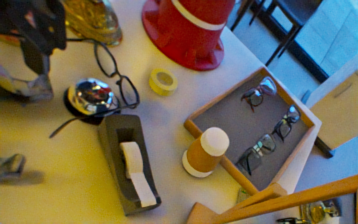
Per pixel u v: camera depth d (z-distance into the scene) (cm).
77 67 42.4
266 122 61.9
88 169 37.1
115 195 37.6
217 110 54.6
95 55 43.2
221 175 49.3
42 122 36.4
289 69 229.8
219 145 38.0
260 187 52.5
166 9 50.8
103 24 44.3
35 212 32.0
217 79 59.7
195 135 48.5
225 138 39.1
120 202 37.2
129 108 43.9
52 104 38.1
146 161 37.9
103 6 43.7
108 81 44.4
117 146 35.7
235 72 64.3
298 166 63.1
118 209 37.1
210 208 45.1
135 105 41.1
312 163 193.2
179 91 52.0
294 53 242.8
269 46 226.8
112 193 37.5
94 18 43.3
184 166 44.2
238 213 32.9
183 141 47.7
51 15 30.5
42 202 32.8
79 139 38.1
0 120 34.4
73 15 43.1
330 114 183.7
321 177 192.2
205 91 56.0
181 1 47.7
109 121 35.1
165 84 48.5
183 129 48.8
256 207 30.3
